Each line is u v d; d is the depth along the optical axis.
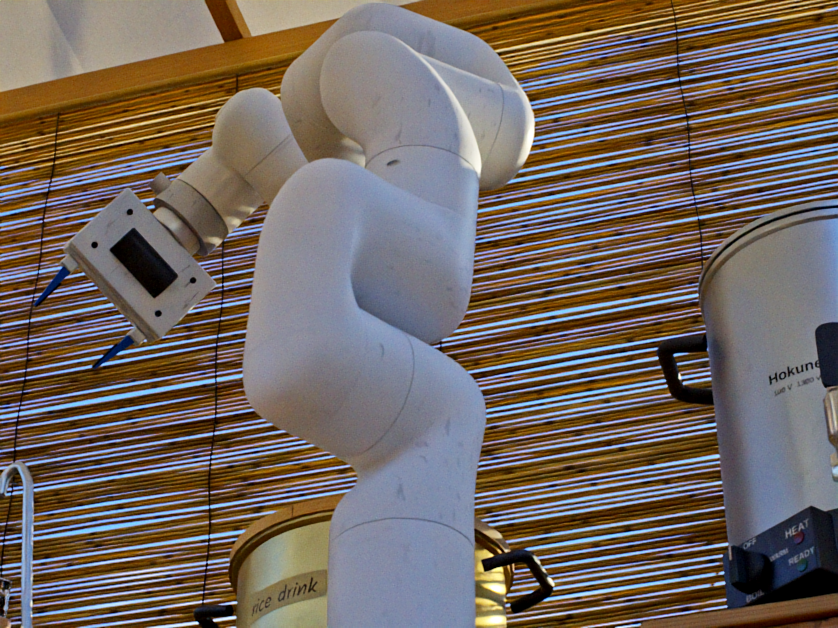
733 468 1.639
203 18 2.605
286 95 1.720
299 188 1.348
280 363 1.275
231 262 2.347
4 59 2.627
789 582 1.505
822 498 1.540
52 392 2.314
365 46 1.482
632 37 2.379
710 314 1.747
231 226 1.917
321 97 1.537
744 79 2.294
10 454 2.281
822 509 1.535
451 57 1.629
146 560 2.147
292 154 1.844
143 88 2.560
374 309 1.369
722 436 1.678
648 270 2.177
